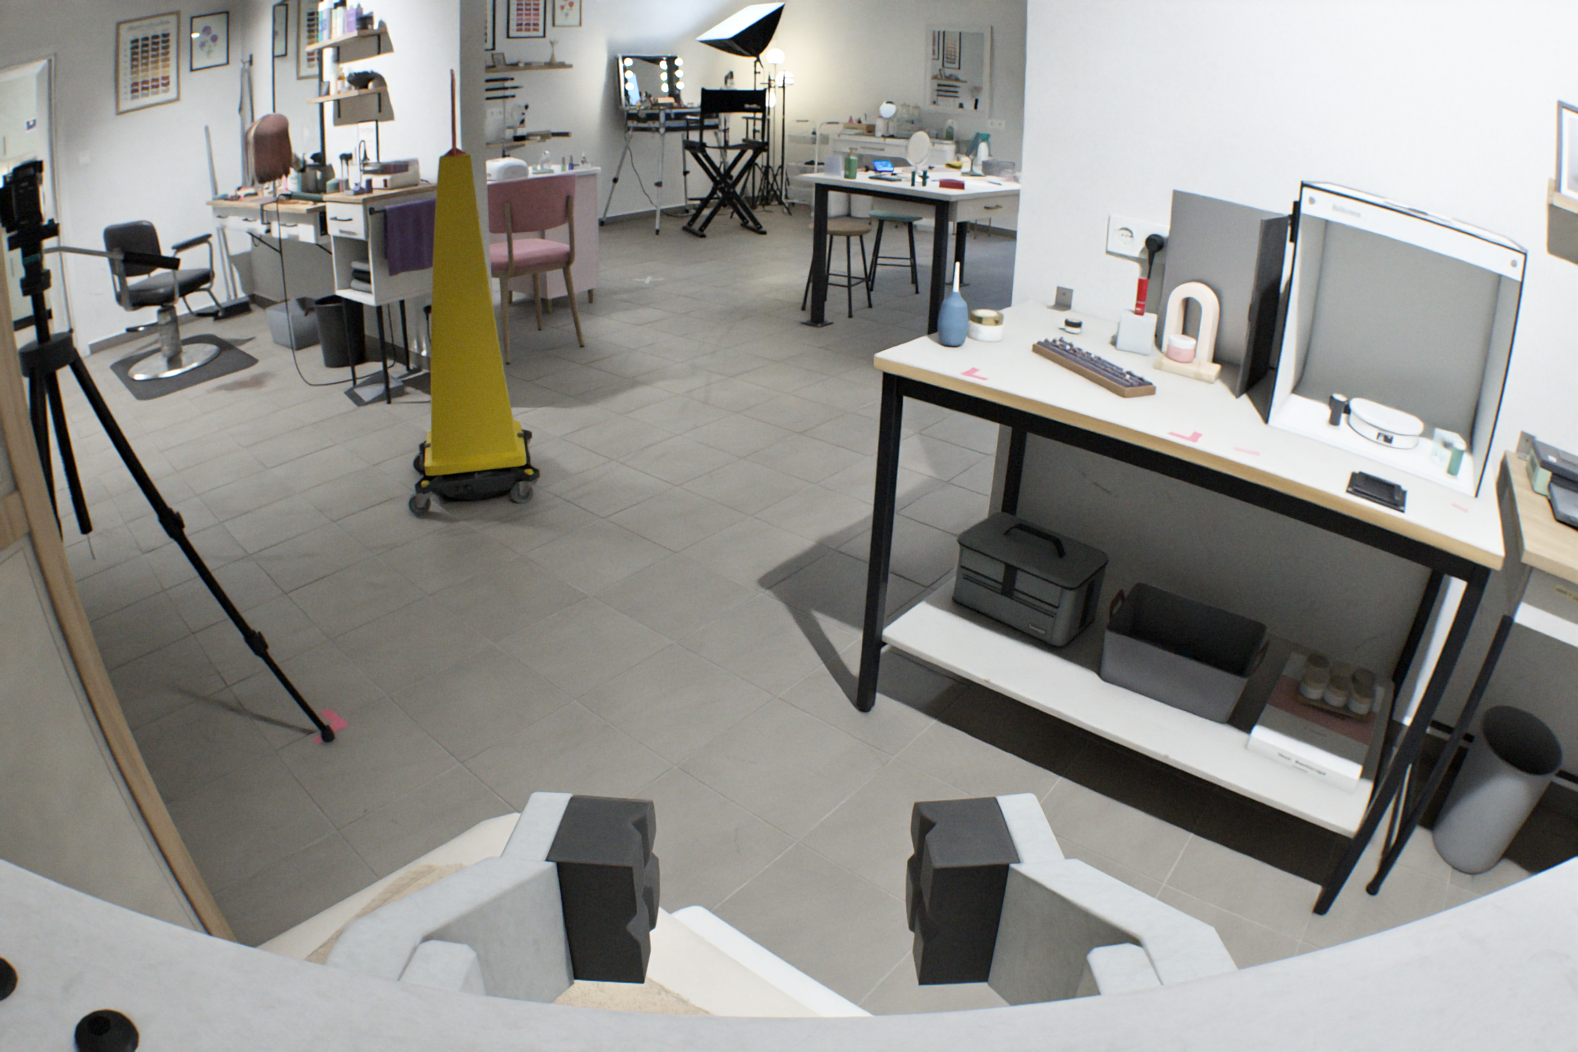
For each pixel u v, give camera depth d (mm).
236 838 1435
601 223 7487
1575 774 1308
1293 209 1194
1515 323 960
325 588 2268
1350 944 56
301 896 1338
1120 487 2009
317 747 1703
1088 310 1925
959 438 3277
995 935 91
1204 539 1899
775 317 4746
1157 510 1961
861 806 1636
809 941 1347
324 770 1643
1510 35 1041
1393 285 1378
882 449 1642
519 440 2805
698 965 552
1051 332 1752
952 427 3374
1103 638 1799
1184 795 1613
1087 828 1556
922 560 2476
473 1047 51
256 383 3840
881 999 1236
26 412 581
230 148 4885
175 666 1896
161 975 51
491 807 1600
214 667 1914
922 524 2667
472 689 1923
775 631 2165
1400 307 1381
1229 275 1579
